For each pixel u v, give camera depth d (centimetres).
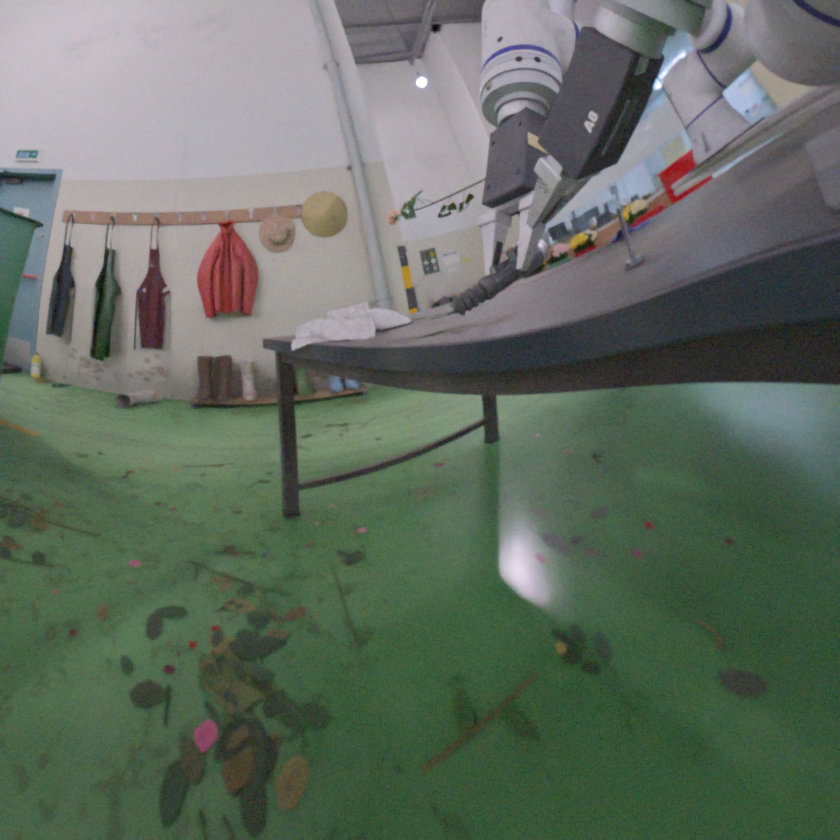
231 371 207.1
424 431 85.0
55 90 416.6
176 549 29.9
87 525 33.9
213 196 316.3
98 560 22.6
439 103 933.2
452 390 23.6
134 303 255.0
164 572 22.1
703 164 36.4
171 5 500.5
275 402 176.2
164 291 261.5
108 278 259.5
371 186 306.2
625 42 12.0
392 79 1006.6
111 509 43.9
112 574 19.5
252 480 69.6
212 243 277.4
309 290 253.0
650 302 7.6
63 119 386.7
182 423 140.7
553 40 30.2
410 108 935.1
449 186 772.6
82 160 350.2
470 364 20.1
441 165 812.5
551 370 13.9
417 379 29.6
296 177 321.1
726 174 20.4
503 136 29.3
